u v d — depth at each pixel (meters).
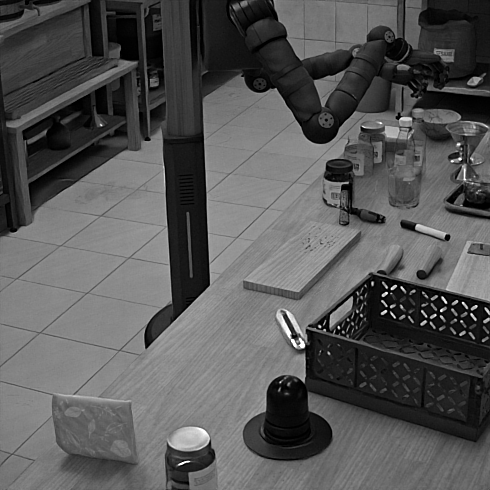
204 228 3.128
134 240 4.579
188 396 1.920
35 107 4.753
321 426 1.813
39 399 3.477
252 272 2.318
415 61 2.828
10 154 4.611
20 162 4.618
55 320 3.959
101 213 4.851
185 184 3.048
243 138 5.707
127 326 3.906
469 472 1.690
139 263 4.376
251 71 3.254
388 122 3.252
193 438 1.624
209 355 2.047
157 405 1.896
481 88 5.702
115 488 1.681
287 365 2.007
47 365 3.670
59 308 4.044
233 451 1.765
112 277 4.268
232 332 2.124
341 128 5.815
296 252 2.402
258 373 1.984
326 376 1.890
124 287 4.188
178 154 3.007
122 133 5.842
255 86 3.283
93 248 4.517
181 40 2.885
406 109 6.091
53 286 4.213
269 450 1.755
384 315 2.084
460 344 2.006
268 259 2.374
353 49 3.243
